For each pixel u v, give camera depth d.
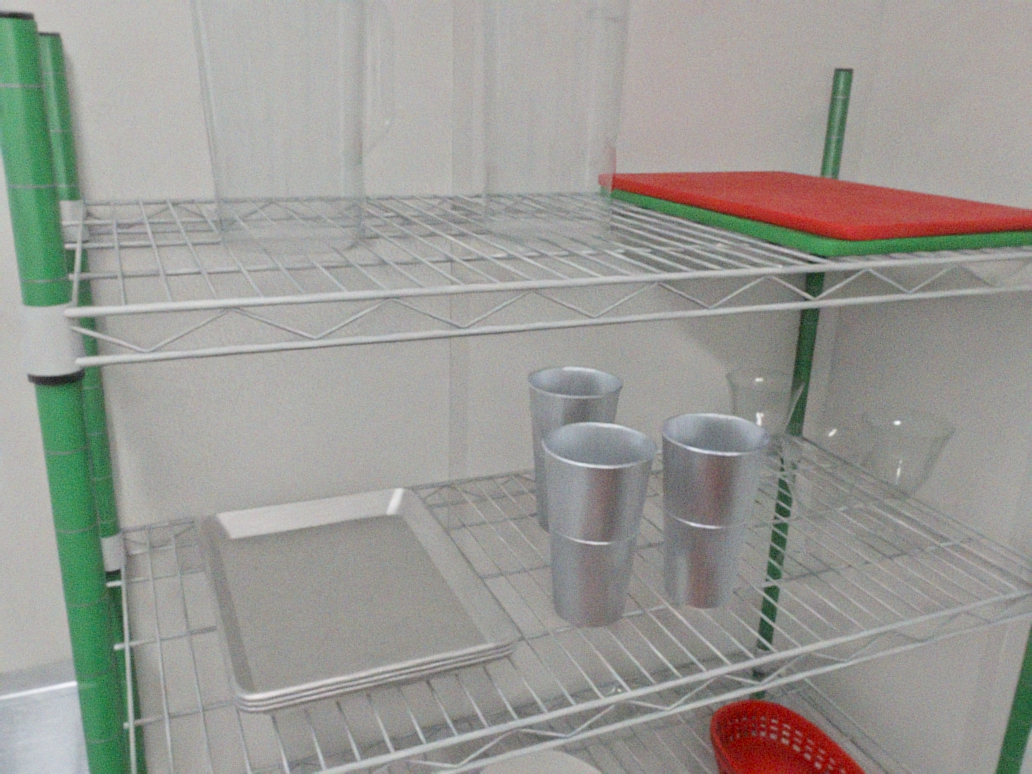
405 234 0.816
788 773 1.203
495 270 1.137
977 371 1.165
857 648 1.414
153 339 1.001
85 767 1.095
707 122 1.191
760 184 1.033
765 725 1.261
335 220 1.040
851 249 0.760
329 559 0.956
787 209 0.836
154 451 1.039
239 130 0.971
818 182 1.076
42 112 0.486
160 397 1.023
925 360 1.239
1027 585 1.042
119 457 1.025
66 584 0.567
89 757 0.609
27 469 0.991
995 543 1.076
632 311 1.234
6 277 0.926
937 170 1.191
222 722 1.179
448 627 0.847
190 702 1.153
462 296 1.127
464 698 1.323
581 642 1.379
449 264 1.110
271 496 1.111
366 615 0.861
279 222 1.016
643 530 1.360
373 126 1.024
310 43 0.972
